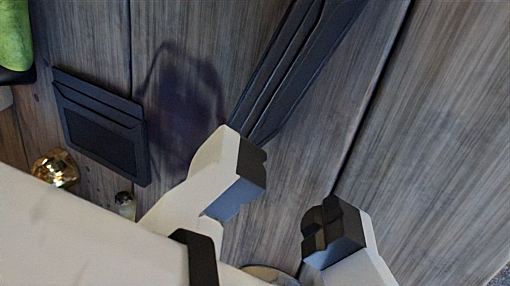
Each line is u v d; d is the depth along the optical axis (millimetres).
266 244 269
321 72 187
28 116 376
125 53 258
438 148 173
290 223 247
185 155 273
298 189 230
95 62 280
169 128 268
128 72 267
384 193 199
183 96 246
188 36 222
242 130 148
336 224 112
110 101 283
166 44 234
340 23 151
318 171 216
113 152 310
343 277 113
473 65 151
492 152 162
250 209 261
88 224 51
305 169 220
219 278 60
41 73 327
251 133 159
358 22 167
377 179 198
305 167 219
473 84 154
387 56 169
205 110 241
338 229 110
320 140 205
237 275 63
